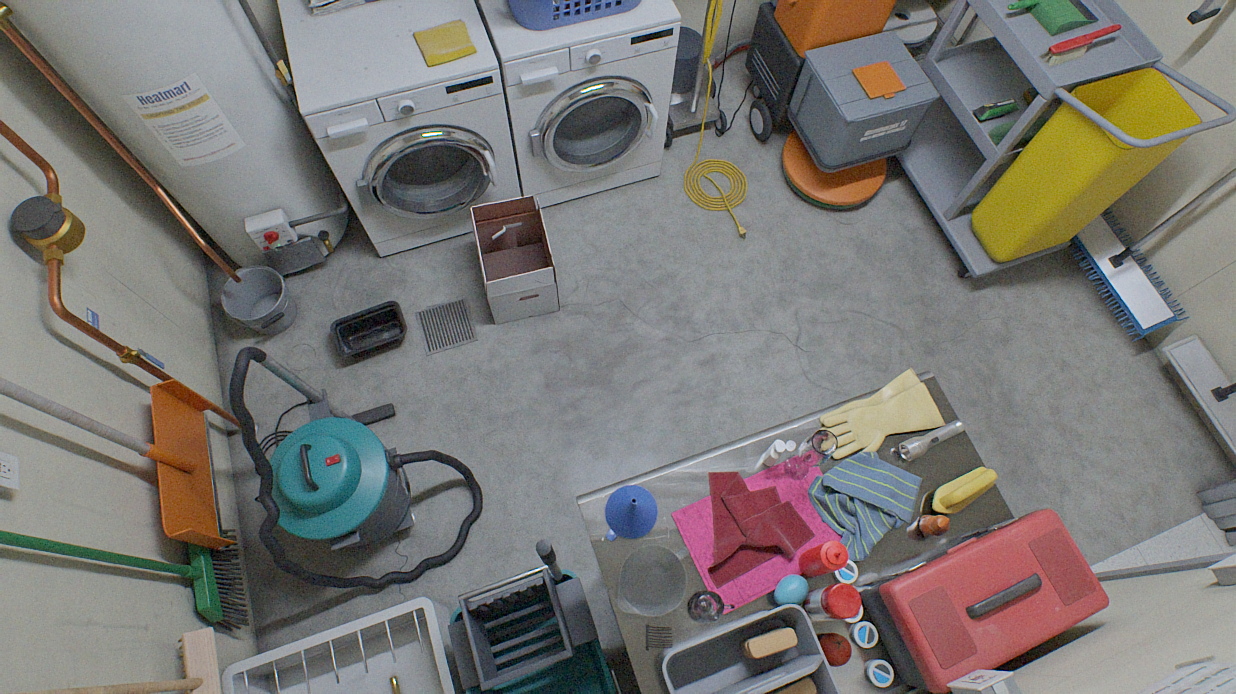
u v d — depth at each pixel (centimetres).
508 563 228.6
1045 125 220.0
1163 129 216.2
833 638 135.4
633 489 148.4
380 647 213.7
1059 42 212.7
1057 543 131.4
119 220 212.2
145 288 215.9
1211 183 230.2
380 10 214.8
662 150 279.4
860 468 153.5
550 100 231.9
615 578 143.0
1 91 170.2
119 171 221.8
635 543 146.0
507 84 218.5
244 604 201.3
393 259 274.5
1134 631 118.6
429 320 263.9
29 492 139.0
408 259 274.8
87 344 175.6
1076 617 126.0
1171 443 255.0
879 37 257.5
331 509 188.3
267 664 193.7
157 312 219.0
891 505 149.9
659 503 149.7
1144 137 223.2
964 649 122.9
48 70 166.3
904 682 136.0
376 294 267.8
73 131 200.1
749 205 292.1
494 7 217.1
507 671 187.3
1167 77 233.5
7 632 122.2
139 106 180.0
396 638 214.9
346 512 189.4
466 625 169.1
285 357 255.5
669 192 293.2
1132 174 218.3
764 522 146.4
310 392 202.0
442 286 270.4
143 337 205.4
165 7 163.7
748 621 130.1
